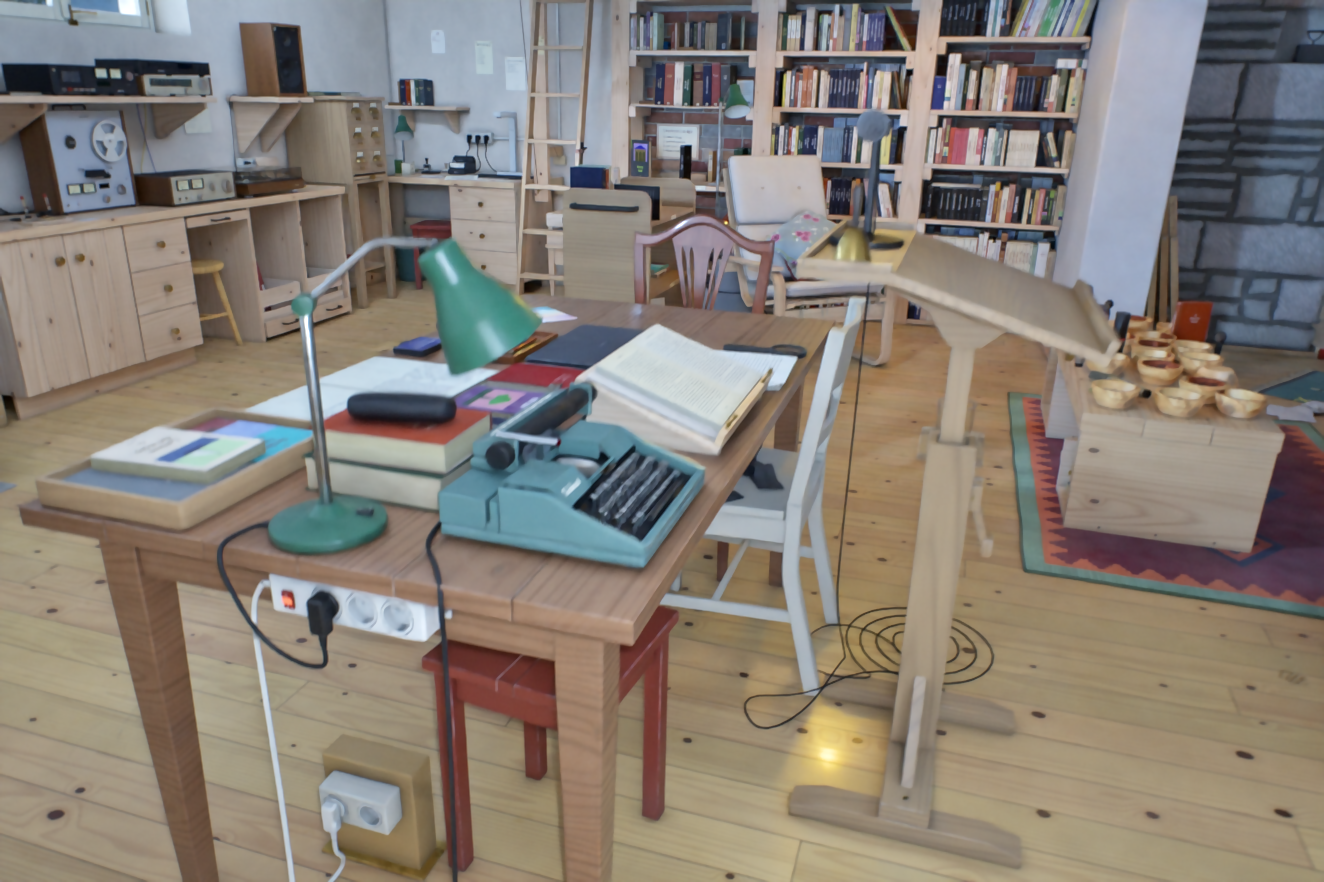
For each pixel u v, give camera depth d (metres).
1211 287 5.246
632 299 4.070
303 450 1.427
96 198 4.223
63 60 4.272
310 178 5.735
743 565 2.758
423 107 6.430
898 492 3.292
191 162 5.044
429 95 6.476
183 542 1.209
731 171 4.854
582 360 1.951
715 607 2.157
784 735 2.025
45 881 1.619
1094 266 4.611
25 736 1.977
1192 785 1.899
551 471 1.200
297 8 5.666
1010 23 5.348
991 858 1.693
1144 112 4.334
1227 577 2.728
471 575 1.124
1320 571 2.774
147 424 3.816
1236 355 5.193
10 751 1.932
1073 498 2.991
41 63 3.817
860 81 5.404
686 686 2.187
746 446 1.556
